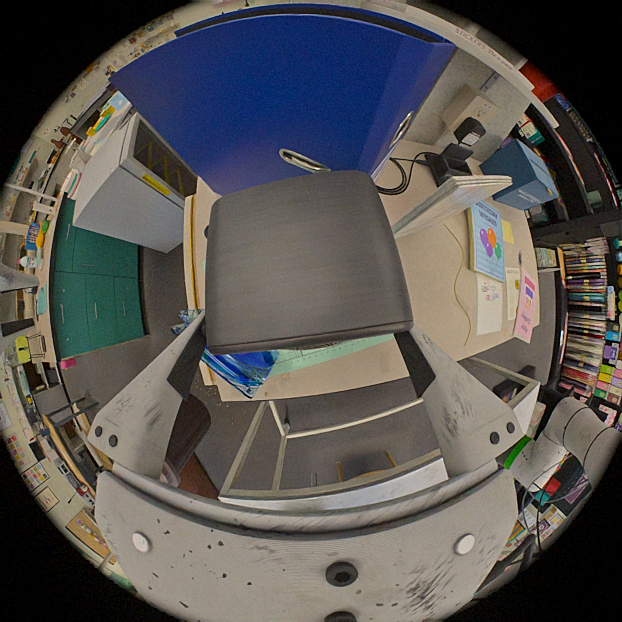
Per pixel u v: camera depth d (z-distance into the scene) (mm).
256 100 54
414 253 292
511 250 292
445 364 60
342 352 300
